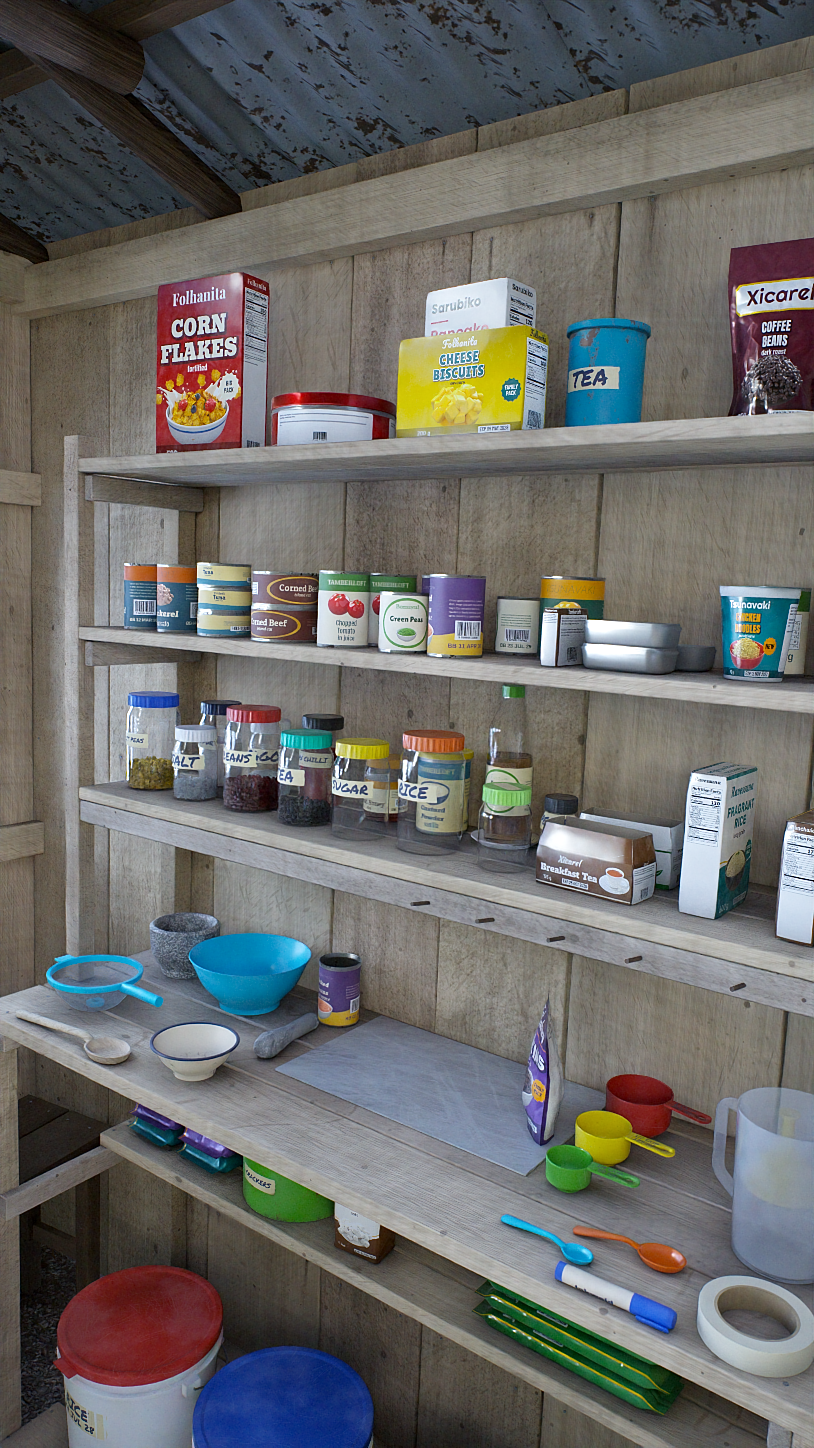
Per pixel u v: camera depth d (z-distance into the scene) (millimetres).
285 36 1605
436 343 1370
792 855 1183
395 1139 1455
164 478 1884
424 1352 1893
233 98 1771
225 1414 1669
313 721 1785
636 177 1412
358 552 1825
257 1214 1793
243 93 1753
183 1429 1808
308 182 1819
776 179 1354
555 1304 1152
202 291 1759
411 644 1468
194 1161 1919
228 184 2022
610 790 1572
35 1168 2153
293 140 1846
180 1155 1966
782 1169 1348
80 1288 2350
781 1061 1456
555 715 1617
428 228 1623
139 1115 2012
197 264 1927
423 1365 1897
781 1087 1457
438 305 1493
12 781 2423
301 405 1553
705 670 1354
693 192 1420
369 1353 1976
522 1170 1380
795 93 1282
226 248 1879
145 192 2092
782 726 1410
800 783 1402
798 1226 1285
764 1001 1171
